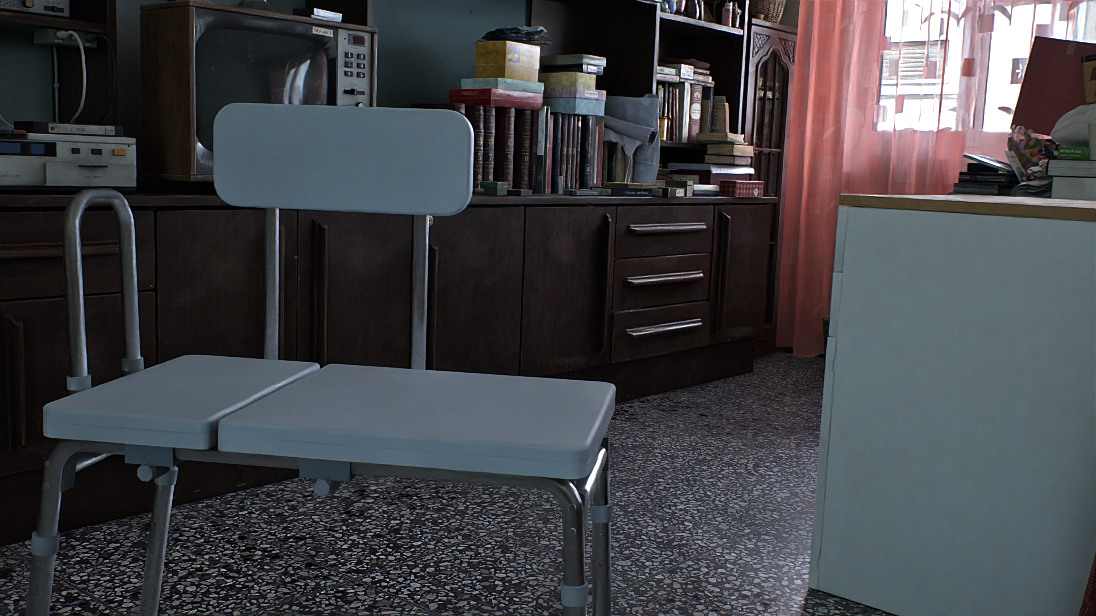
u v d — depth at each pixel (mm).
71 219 1453
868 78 4506
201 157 2494
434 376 1641
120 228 1589
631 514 2614
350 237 2798
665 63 4297
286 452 1317
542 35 3897
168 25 2476
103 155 2311
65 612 1948
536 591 2123
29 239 2186
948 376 1968
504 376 1661
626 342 3748
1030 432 1879
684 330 4012
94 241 2279
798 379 4396
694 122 4359
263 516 2499
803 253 4752
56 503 1412
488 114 3387
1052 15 4034
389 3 3379
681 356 4096
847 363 2098
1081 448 1826
